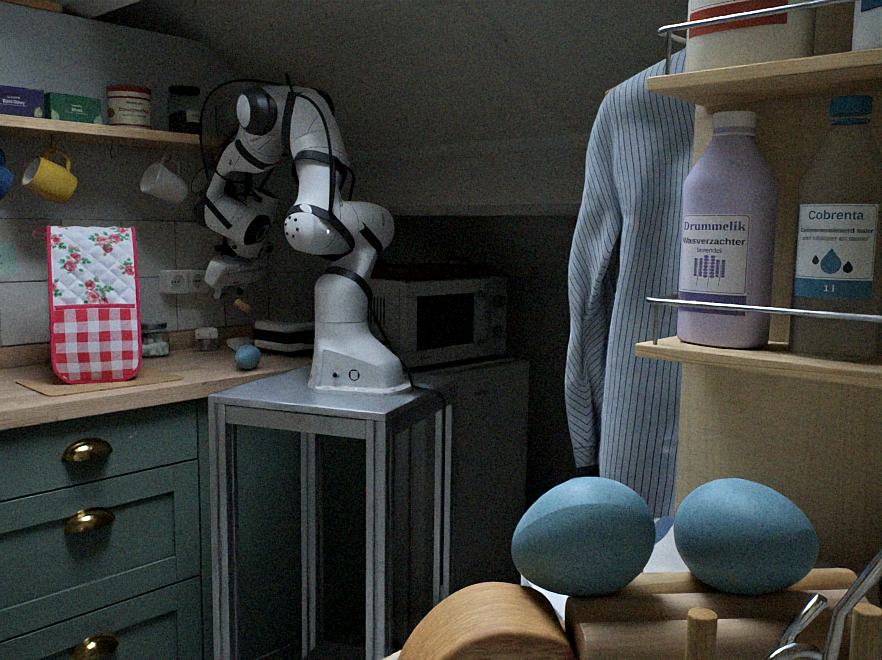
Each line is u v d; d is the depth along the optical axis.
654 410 1.079
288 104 1.673
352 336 1.644
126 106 1.940
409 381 1.722
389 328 2.293
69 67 1.980
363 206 1.666
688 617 0.357
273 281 2.467
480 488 2.414
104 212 2.077
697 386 0.937
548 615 0.399
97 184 2.058
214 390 1.816
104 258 1.761
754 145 0.803
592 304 1.122
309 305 2.592
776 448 0.881
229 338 2.260
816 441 0.851
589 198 1.102
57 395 1.615
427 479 2.236
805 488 0.863
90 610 1.675
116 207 2.099
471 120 2.091
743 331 0.800
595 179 1.093
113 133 1.862
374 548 1.507
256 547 1.979
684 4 1.454
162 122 2.170
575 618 0.397
